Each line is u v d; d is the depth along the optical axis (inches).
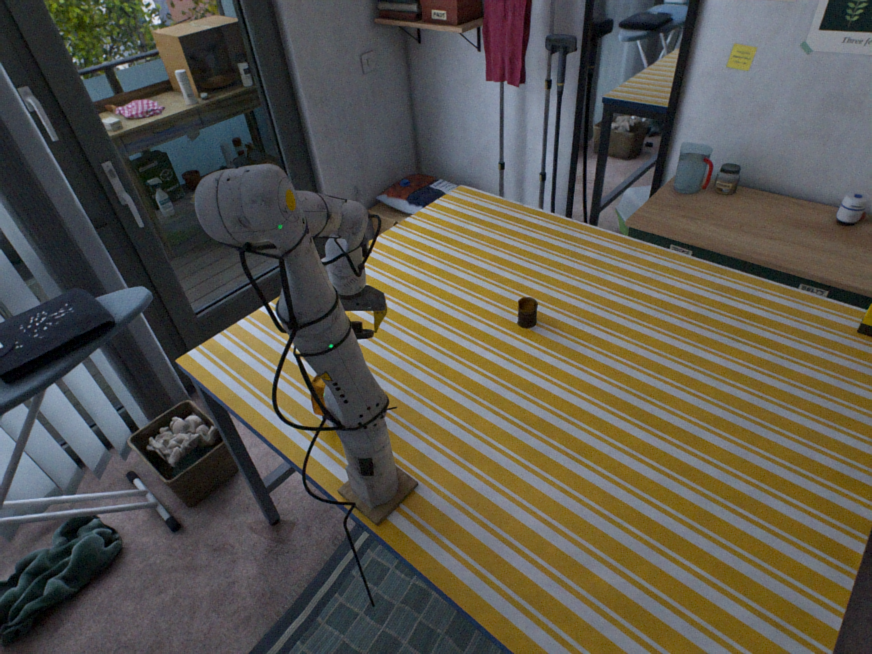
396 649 68.13
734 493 42.99
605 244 71.22
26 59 68.54
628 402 50.80
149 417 92.64
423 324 61.86
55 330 63.82
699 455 45.86
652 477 44.63
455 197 84.64
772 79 72.84
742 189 81.16
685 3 74.23
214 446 95.01
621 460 46.09
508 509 43.48
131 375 87.37
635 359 54.94
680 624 36.20
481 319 61.69
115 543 80.30
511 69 88.33
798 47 69.26
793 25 68.43
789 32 69.05
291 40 91.62
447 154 119.55
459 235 75.95
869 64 65.74
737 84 75.80
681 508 42.38
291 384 56.25
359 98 107.09
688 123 82.77
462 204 82.73
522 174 108.81
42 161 68.35
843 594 36.85
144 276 90.56
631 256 68.67
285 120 98.41
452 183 115.15
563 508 43.17
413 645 68.31
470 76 104.47
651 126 86.11
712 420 48.48
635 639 35.73
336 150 107.72
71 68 71.75
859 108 68.54
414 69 112.79
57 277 73.47
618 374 53.58
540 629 36.63
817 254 67.48
